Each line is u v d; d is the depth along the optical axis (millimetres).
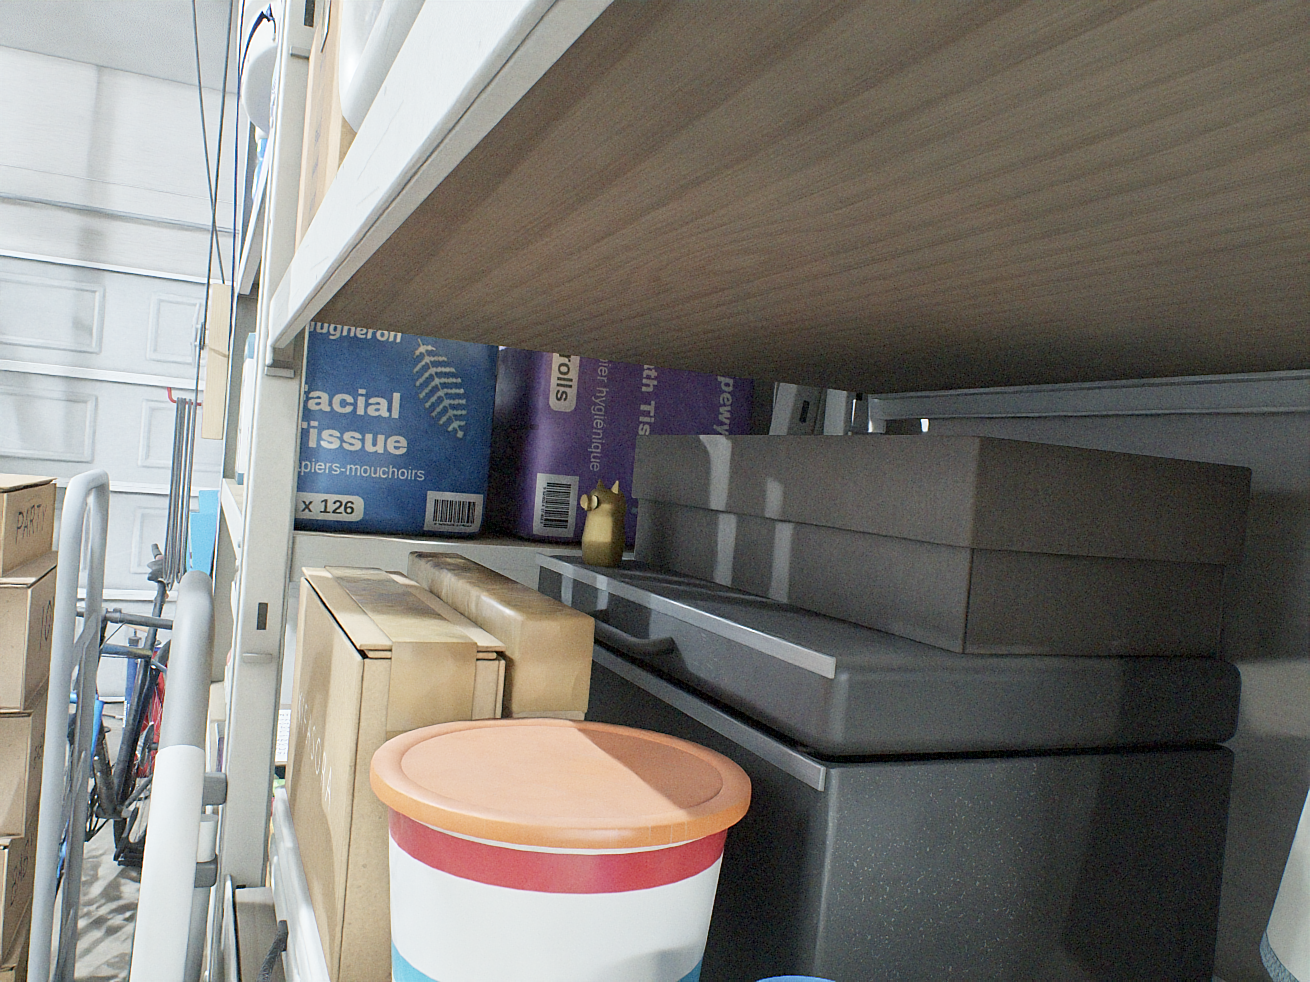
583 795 480
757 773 580
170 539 2155
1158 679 610
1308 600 745
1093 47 234
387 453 1105
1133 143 292
